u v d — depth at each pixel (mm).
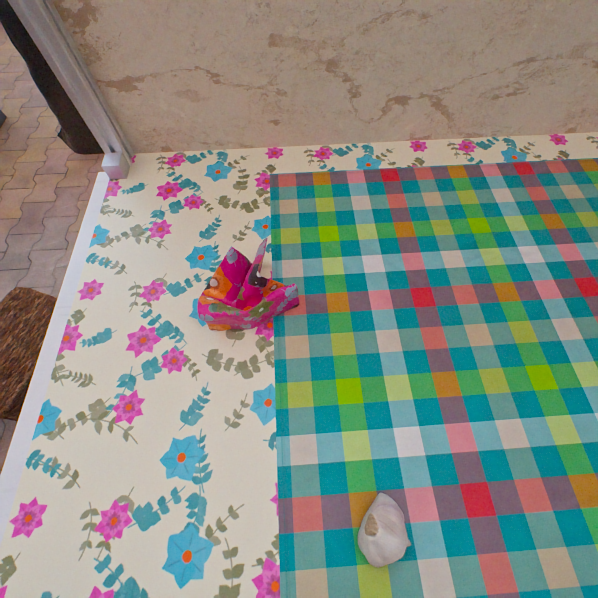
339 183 678
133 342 515
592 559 387
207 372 493
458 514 408
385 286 562
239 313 466
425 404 470
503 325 528
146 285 564
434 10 528
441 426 456
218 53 561
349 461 436
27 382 955
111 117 634
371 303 547
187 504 414
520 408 467
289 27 535
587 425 457
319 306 544
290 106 652
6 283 1401
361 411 466
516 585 376
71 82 557
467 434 451
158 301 550
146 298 552
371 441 447
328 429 454
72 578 380
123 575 381
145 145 706
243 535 399
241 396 476
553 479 426
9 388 943
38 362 503
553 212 640
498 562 386
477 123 715
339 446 444
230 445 446
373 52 576
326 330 524
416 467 432
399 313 538
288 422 459
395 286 562
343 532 399
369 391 479
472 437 450
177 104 633
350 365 497
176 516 408
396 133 723
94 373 492
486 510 410
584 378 488
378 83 624
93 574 381
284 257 590
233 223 629
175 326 528
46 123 1909
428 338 517
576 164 704
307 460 436
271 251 597
